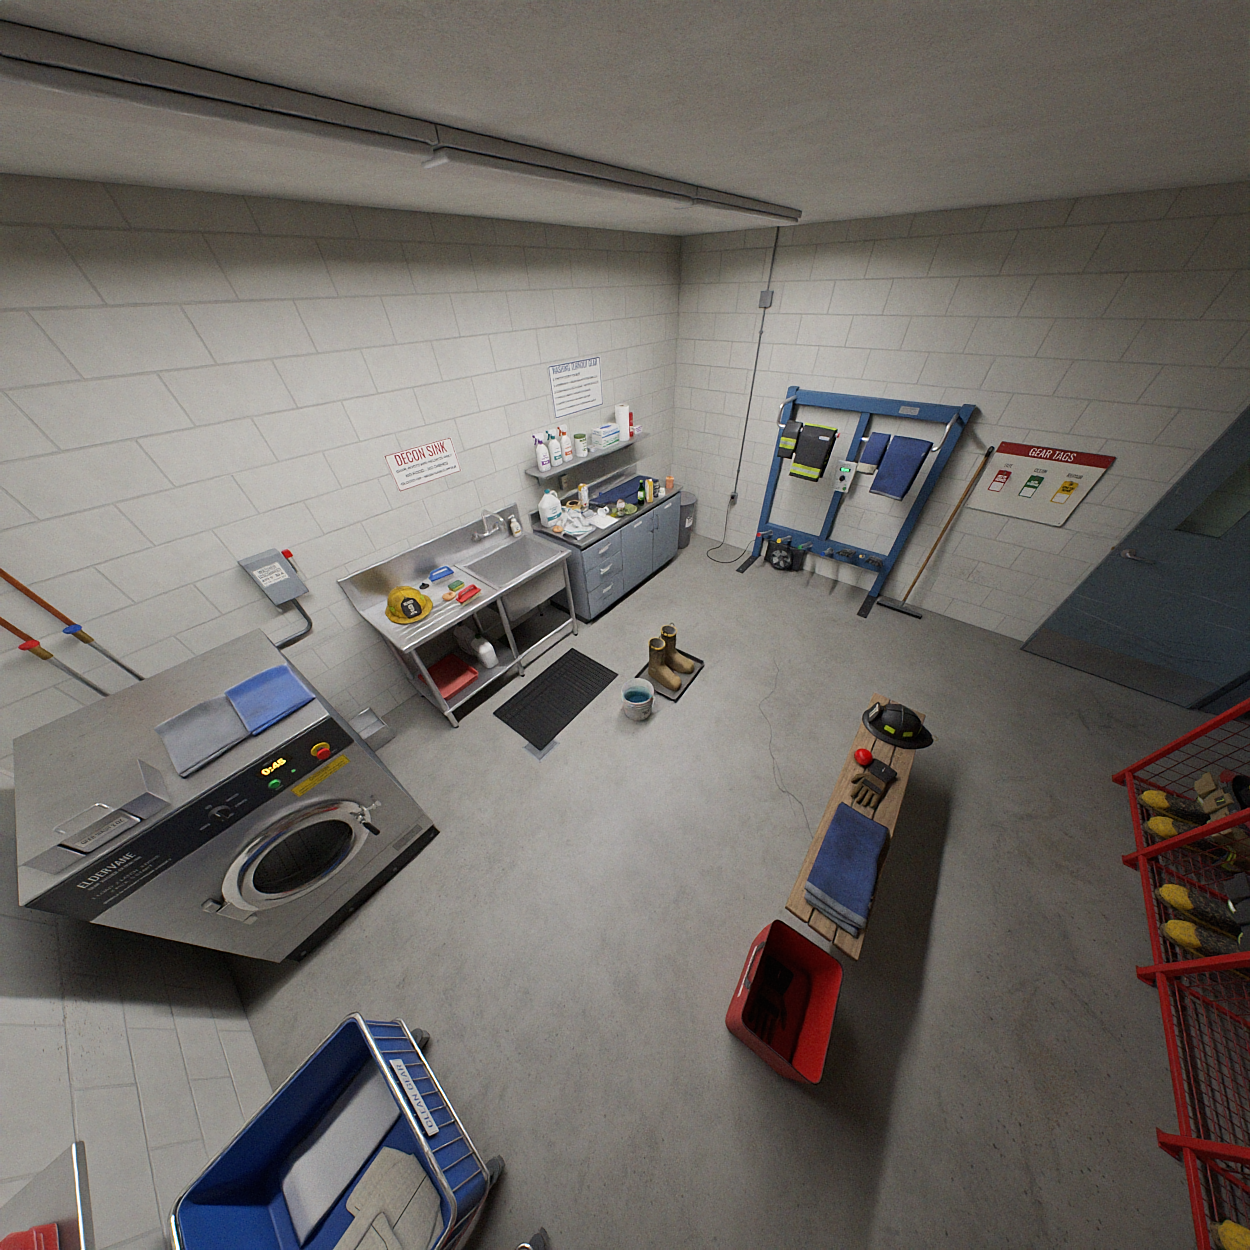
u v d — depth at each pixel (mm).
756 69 730
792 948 1734
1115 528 2720
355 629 2563
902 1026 1693
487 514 2979
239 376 1720
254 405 1791
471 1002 1782
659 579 4280
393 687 2964
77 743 1421
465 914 2032
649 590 4132
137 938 1593
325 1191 1189
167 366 1560
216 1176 1080
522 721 2923
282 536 2066
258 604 2105
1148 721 2801
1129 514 2644
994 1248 1304
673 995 1784
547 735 2811
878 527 3657
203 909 1396
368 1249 1127
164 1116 1216
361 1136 1268
